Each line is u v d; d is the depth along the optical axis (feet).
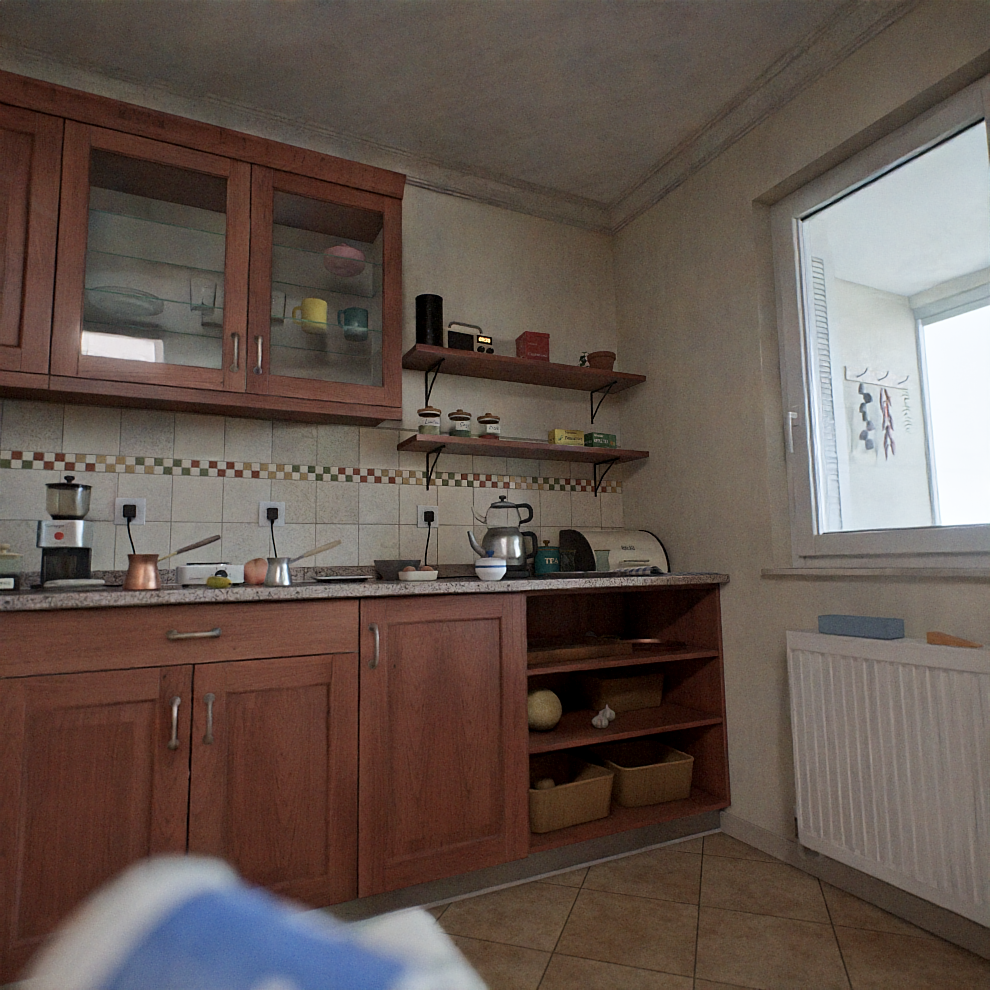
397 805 5.724
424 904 5.954
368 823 5.587
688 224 8.427
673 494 8.510
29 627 4.684
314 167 6.778
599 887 6.291
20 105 5.693
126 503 6.645
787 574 6.771
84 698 4.786
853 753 5.667
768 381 7.307
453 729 6.014
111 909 0.627
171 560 6.799
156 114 6.073
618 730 7.022
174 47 6.567
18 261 5.600
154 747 4.955
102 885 4.720
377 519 7.817
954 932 5.290
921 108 6.003
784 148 7.105
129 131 6.058
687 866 6.693
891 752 5.370
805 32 6.506
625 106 7.524
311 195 6.785
